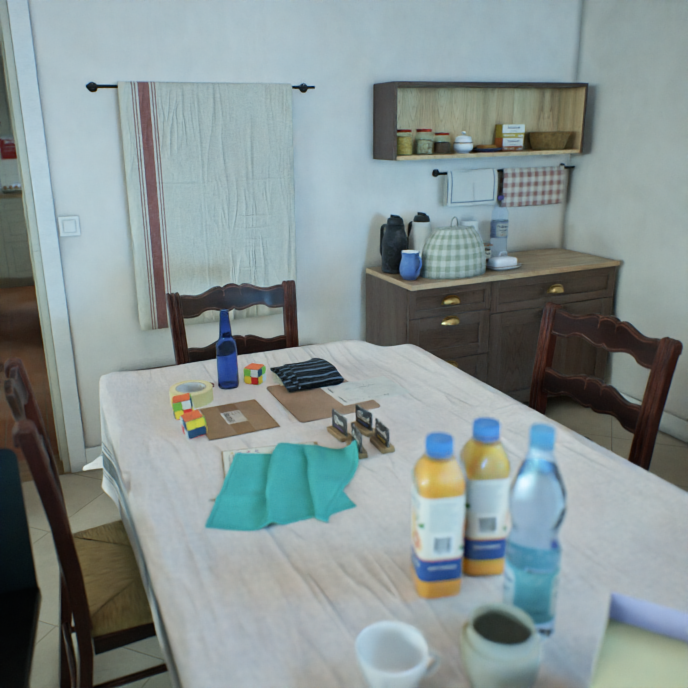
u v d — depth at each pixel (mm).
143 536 1207
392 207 3383
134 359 3062
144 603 1523
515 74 3470
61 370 2935
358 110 3185
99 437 3089
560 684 907
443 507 1027
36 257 2793
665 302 3281
